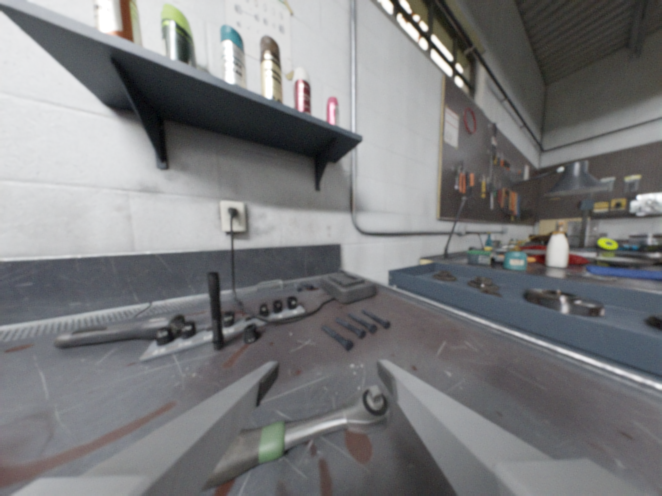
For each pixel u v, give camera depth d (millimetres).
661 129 2057
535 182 2801
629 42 2138
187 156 472
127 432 140
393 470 116
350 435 136
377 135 853
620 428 139
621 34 2101
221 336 235
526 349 233
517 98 2043
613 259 860
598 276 632
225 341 258
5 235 335
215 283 228
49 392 177
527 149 2456
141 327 254
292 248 629
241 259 541
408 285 660
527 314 378
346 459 122
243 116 435
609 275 643
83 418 151
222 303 403
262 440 122
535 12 1884
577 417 147
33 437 137
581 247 1334
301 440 126
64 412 157
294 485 109
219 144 510
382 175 891
